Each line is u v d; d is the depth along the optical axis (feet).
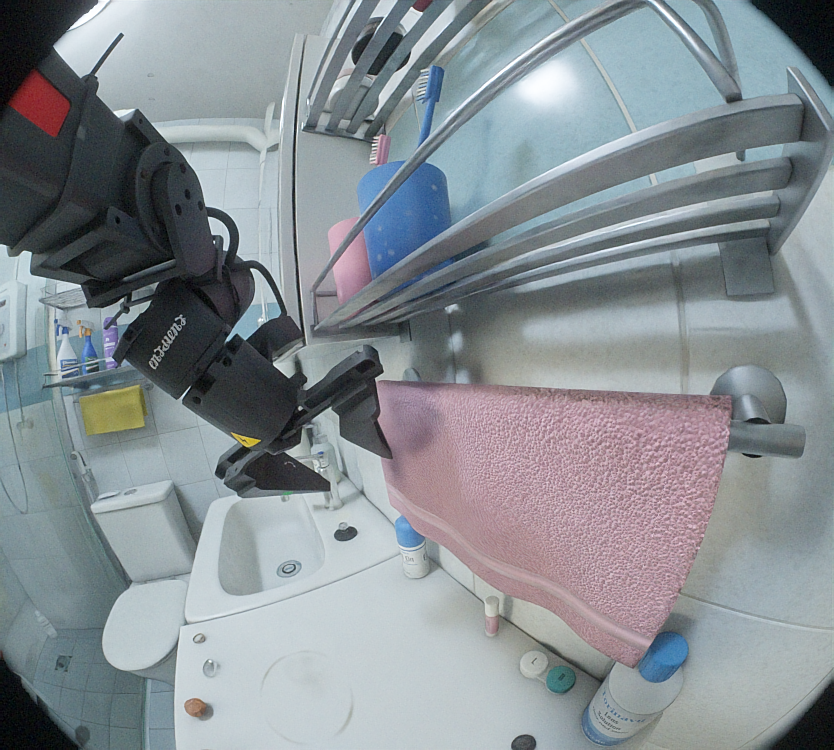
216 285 0.456
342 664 0.703
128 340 0.285
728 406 0.205
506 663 0.660
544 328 0.602
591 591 0.360
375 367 0.553
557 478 0.413
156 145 0.194
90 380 2.215
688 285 0.327
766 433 0.166
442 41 0.507
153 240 0.244
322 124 0.899
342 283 0.821
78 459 1.951
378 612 0.976
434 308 0.857
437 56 0.596
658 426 0.267
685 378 0.365
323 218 0.965
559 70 0.346
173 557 2.435
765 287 0.212
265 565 1.780
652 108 0.252
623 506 0.313
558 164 0.457
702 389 0.337
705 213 0.187
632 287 0.415
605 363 0.493
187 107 2.153
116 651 0.894
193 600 0.907
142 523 2.236
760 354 0.243
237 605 0.944
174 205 0.250
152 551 2.270
